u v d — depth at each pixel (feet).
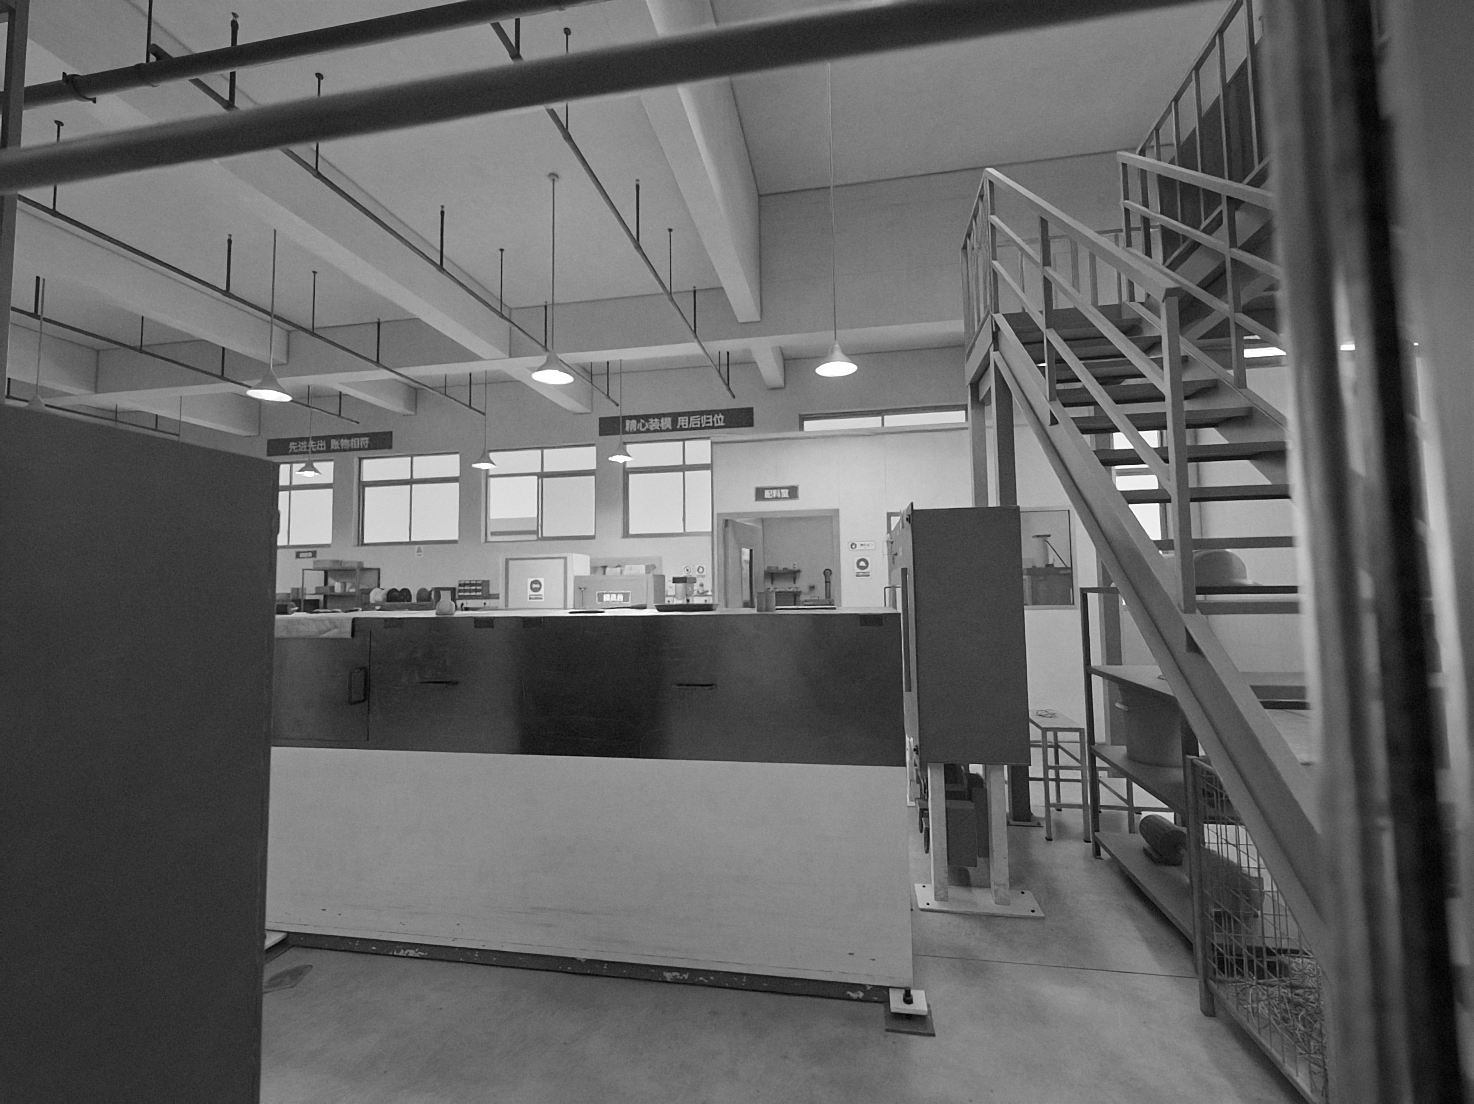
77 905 3.043
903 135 19.705
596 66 1.992
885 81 17.589
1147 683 8.492
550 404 31.847
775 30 1.890
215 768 3.711
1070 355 8.099
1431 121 0.844
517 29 10.265
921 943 7.852
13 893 2.815
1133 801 10.745
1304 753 16.203
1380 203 1.089
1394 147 6.673
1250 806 4.662
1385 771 1.073
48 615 2.963
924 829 9.468
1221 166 9.746
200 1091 3.580
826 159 20.753
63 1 10.476
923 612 8.977
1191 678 5.521
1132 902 8.779
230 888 3.780
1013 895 8.950
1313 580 1.209
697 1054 6.035
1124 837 10.059
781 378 28.639
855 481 18.999
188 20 11.845
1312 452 1.211
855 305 21.745
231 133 2.237
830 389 29.398
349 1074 5.851
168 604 3.481
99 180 16.331
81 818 3.067
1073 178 20.736
